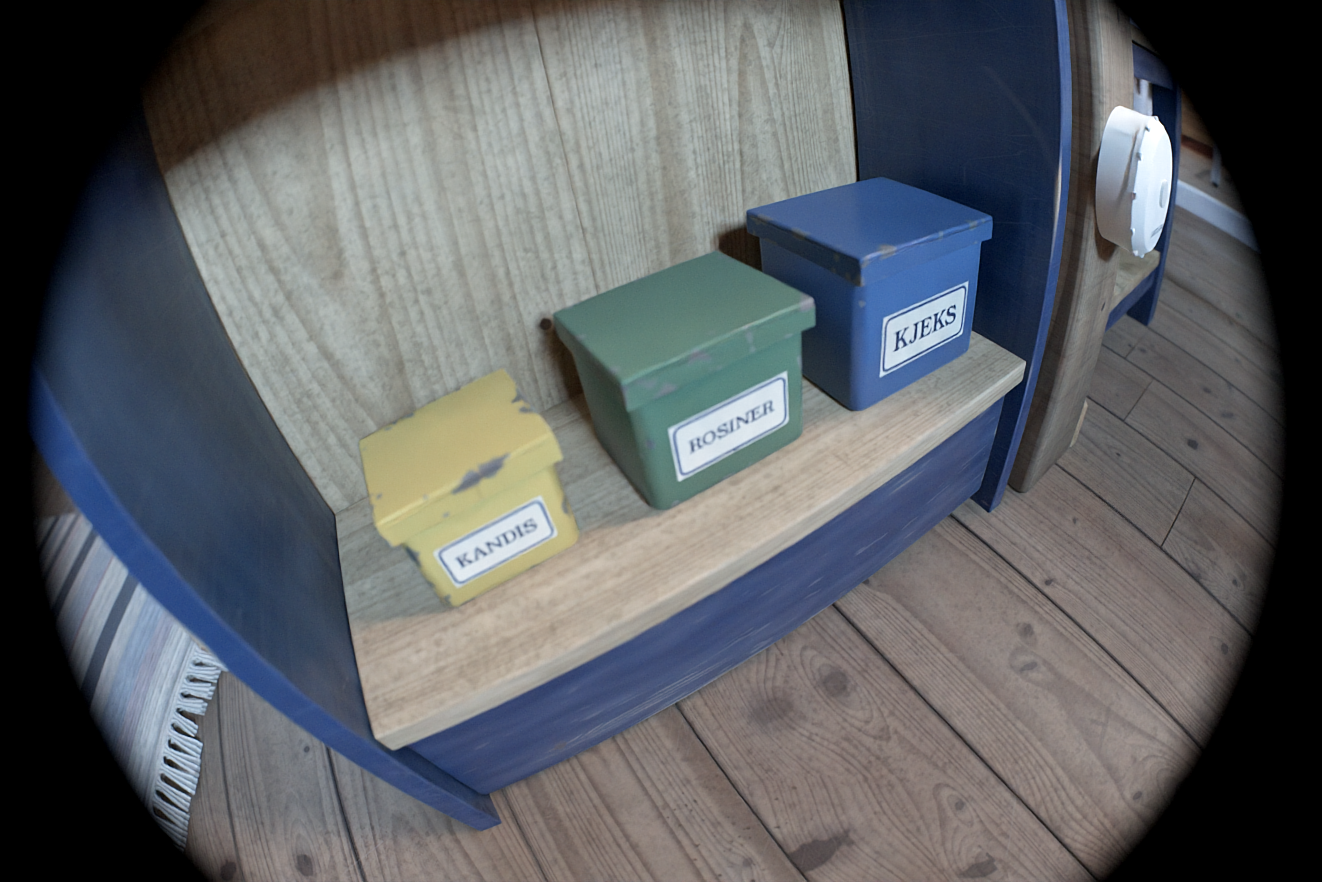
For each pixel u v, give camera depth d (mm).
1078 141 253
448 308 323
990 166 297
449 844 302
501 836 307
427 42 230
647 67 297
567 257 345
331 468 332
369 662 251
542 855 295
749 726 353
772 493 299
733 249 402
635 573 275
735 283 291
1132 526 387
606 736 338
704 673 351
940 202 317
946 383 342
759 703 365
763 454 314
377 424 336
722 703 370
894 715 335
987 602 382
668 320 272
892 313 299
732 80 326
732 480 311
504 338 352
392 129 249
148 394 144
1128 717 265
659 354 250
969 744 302
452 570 257
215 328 234
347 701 215
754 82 334
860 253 267
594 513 309
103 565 571
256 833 290
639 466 286
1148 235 252
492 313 339
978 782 278
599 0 258
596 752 354
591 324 282
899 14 283
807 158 388
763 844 285
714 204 374
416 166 268
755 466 316
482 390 282
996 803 261
